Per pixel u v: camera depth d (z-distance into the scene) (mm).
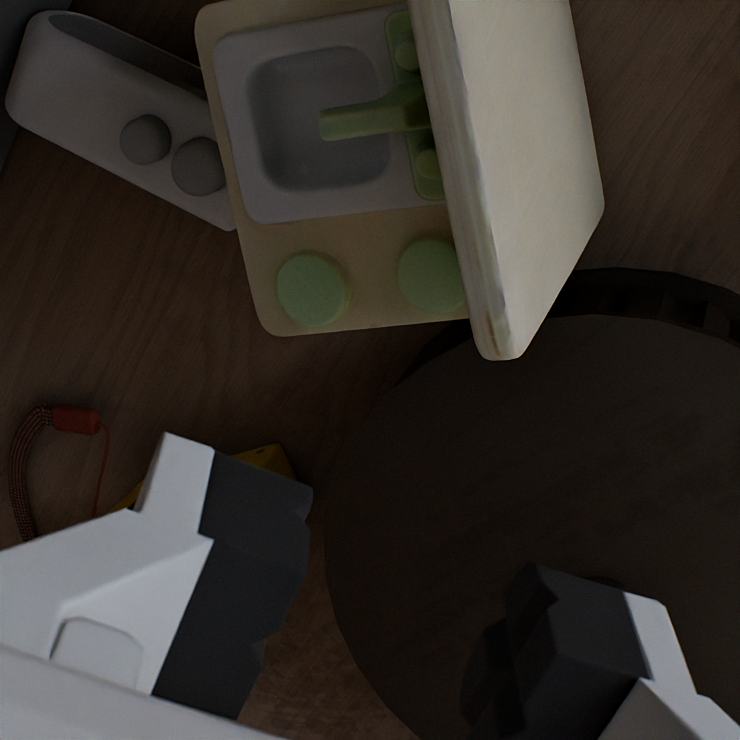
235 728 66
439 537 360
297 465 428
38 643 76
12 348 449
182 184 356
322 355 409
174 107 356
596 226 363
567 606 110
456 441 348
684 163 348
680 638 346
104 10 387
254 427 427
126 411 442
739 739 99
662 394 323
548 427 337
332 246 289
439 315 287
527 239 263
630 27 338
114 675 76
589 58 345
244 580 99
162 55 378
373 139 286
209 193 356
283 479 111
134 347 431
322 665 458
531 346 334
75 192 416
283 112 289
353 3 266
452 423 346
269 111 288
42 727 59
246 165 284
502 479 346
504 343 247
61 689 63
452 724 386
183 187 356
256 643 104
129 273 421
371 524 368
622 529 339
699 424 323
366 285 290
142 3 382
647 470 331
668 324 322
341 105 285
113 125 364
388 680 391
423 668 381
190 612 101
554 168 294
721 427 321
